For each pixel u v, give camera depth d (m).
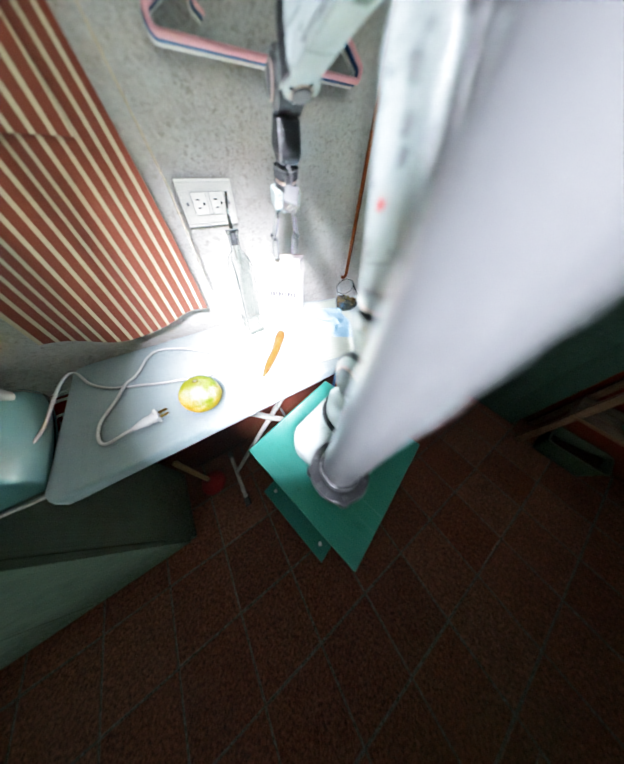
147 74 0.273
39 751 0.581
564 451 1.102
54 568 0.392
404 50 0.096
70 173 0.272
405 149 0.108
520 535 0.940
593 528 0.963
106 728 0.606
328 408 0.301
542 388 1.131
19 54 0.208
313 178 0.467
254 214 0.452
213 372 0.436
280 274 0.464
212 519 0.964
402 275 0.057
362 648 0.713
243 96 0.330
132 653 0.698
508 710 0.636
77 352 0.446
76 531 0.441
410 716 0.627
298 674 0.675
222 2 0.268
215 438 1.017
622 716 0.632
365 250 0.161
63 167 0.265
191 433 0.343
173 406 0.380
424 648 0.715
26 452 0.295
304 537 0.913
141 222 0.347
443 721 0.621
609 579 0.843
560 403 1.188
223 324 0.599
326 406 0.333
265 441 0.481
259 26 0.295
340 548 0.349
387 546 0.906
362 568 0.855
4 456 0.274
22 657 0.690
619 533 0.951
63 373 0.459
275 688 0.656
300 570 0.848
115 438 0.323
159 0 0.239
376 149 0.126
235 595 0.796
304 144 0.416
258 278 0.560
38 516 0.388
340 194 0.526
